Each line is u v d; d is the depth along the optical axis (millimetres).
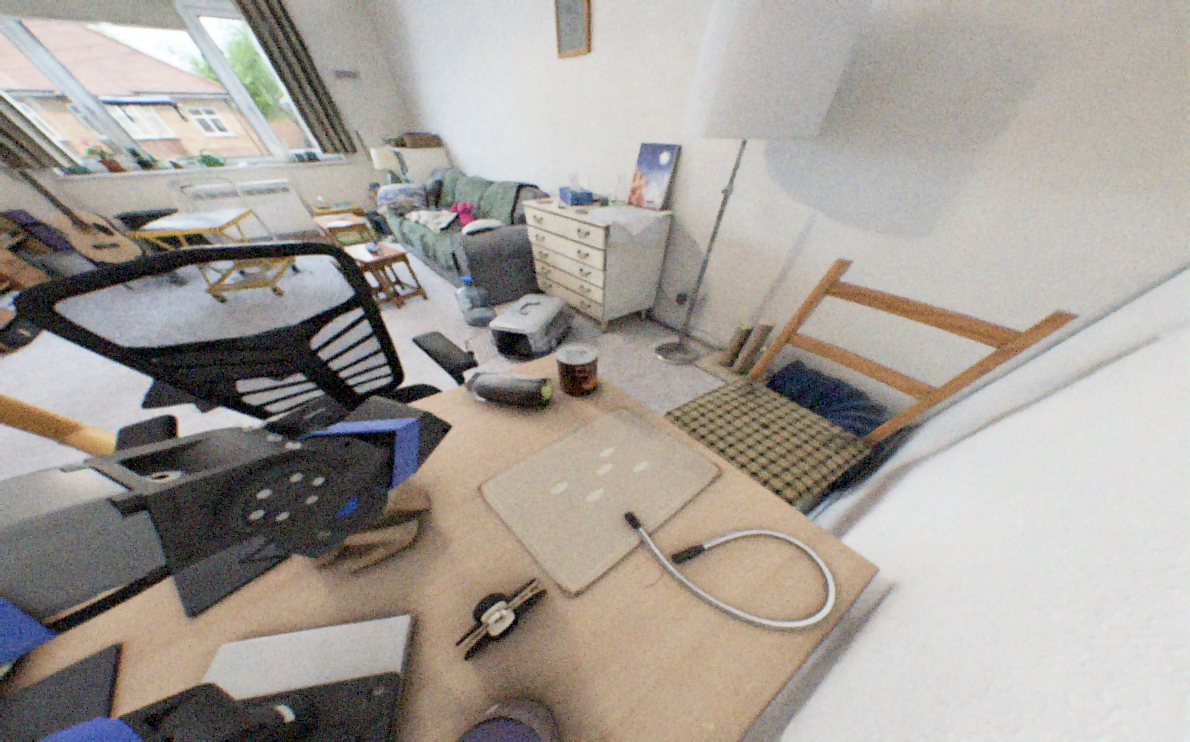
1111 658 175
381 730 273
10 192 2598
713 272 1668
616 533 420
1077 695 170
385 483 238
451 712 297
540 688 309
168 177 2957
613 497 460
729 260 1564
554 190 2289
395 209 2804
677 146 1432
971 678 218
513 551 407
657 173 1555
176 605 365
